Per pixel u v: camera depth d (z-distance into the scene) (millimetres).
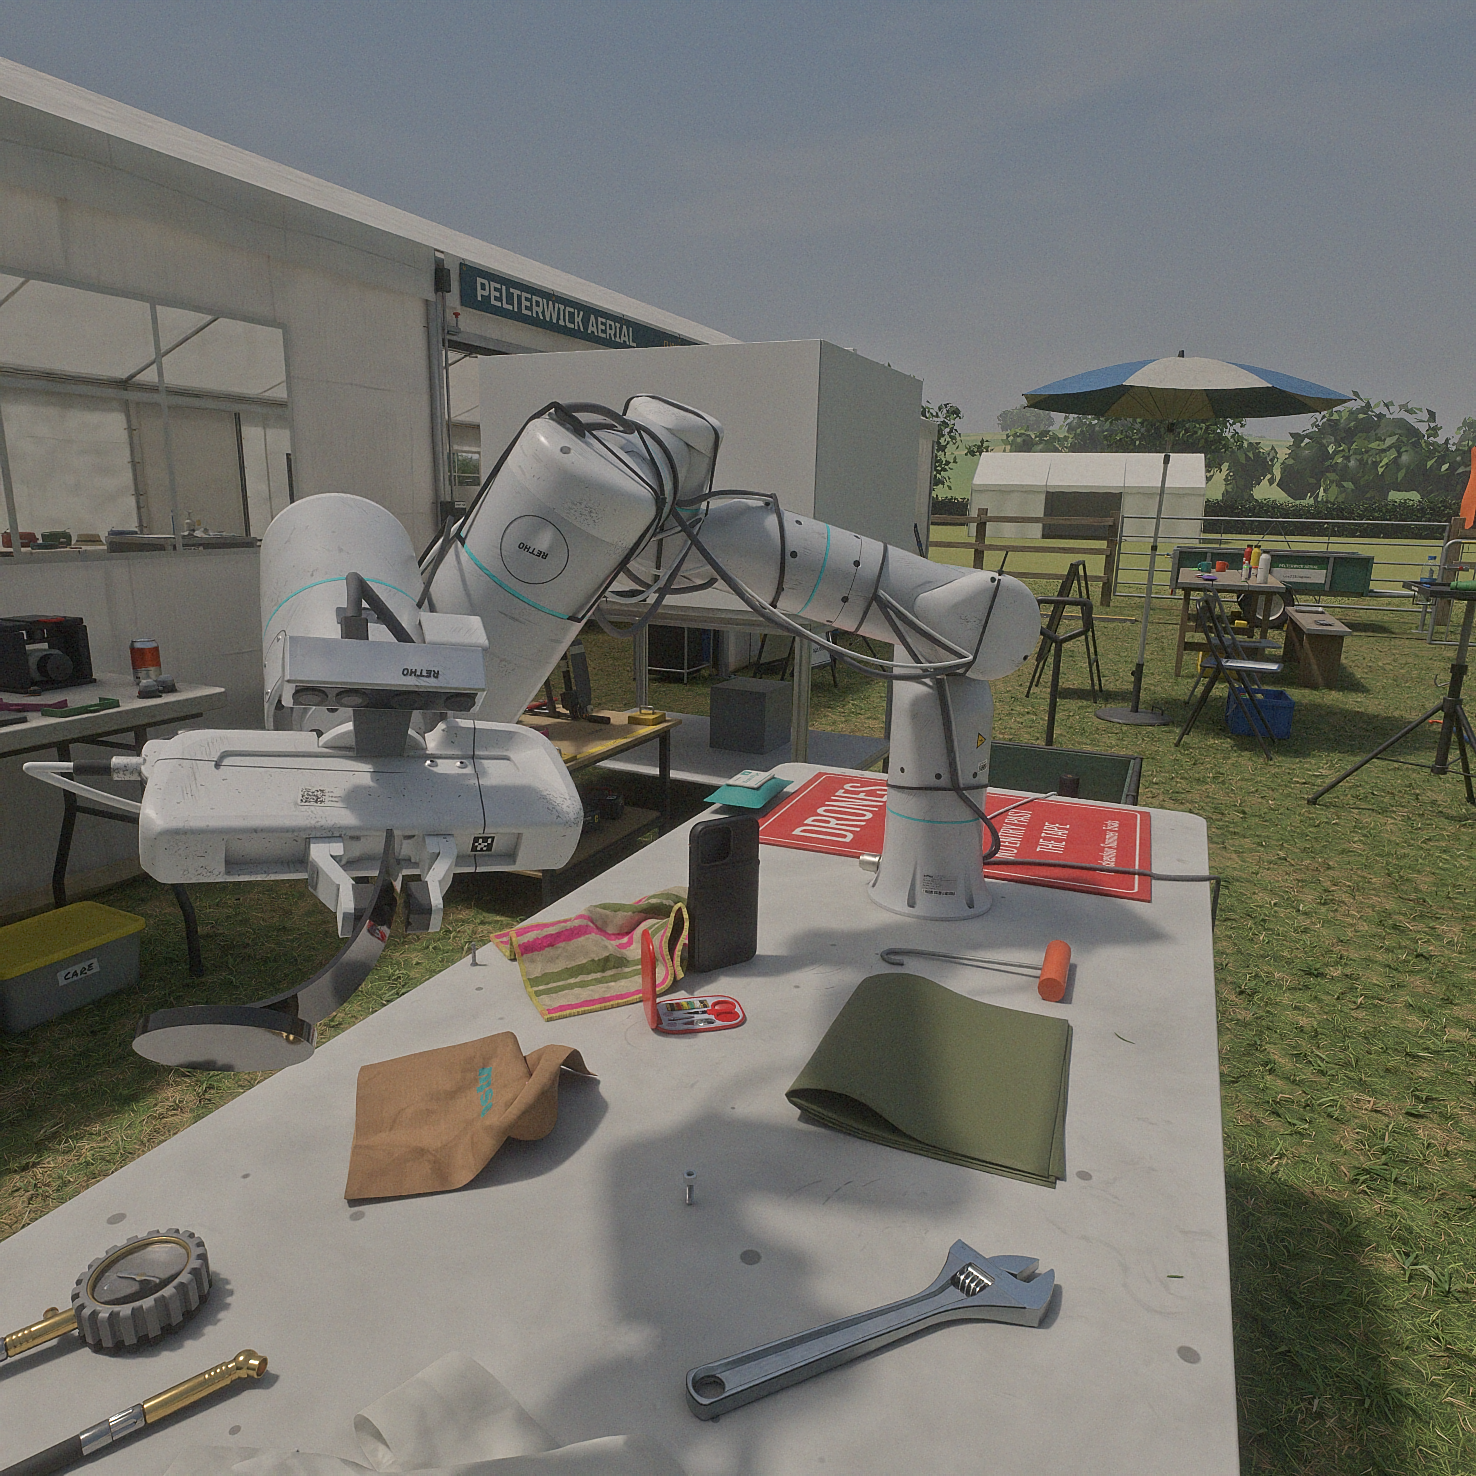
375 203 7114
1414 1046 2408
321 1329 609
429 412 4185
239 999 2501
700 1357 595
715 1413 556
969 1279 640
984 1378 586
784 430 3214
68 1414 550
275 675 530
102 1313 581
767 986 1054
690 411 972
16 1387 565
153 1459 525
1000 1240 696
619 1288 646
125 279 2956
